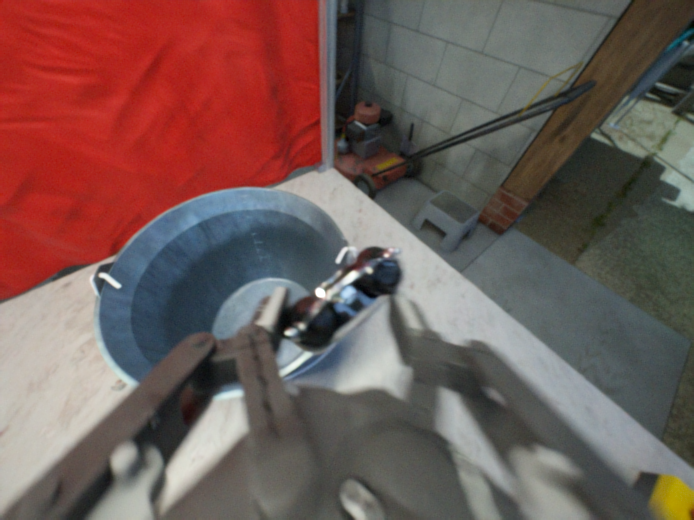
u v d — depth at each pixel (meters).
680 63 3.124
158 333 0.361
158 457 0.065
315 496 0.053
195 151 0.590
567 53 1.106
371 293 0.136
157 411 0.070
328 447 0.063
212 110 0.562
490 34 1.275
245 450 0.061
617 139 2.684
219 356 0.095
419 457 0.054
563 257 1.706
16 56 0.358
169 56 0.459
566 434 0.068
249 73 0.550
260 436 0.057
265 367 0.078
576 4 1.020
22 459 0.390
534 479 0.064
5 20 0.333
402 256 0.651
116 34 0.399
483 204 1.775
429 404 0.069
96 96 0.429
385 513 0.051
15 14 0.333
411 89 1.754
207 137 0.592
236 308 0.543
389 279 0.128
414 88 1.733
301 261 0.518
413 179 2.122
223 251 0.487
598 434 0.442
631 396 1.214
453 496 0.055
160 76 0.465
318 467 0.059
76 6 0.359
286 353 0.493
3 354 0.475
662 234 1.869
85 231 0.548
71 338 0.498
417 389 0.073
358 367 0.489
